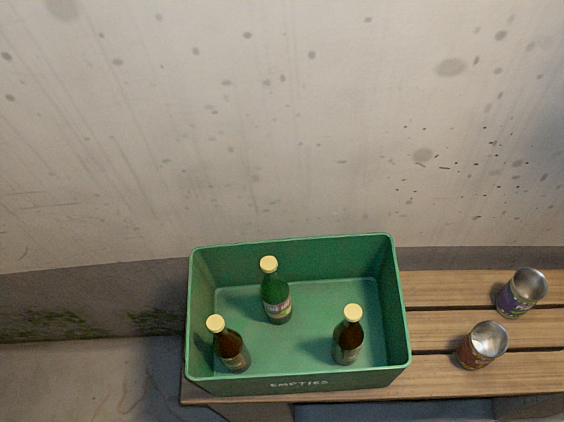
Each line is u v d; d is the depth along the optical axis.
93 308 1.204
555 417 1.236
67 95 0.515
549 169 0.646
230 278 0.913
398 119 0.567
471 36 0.442
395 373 0.730
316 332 0.898
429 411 1.281
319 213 0.792
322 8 0.418
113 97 0.524
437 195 0.730
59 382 1.422
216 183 0.706
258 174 0.686
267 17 0.427
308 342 0.893
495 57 0.466
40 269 0.971
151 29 0.437
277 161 0.656
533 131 0.572
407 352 0.706
